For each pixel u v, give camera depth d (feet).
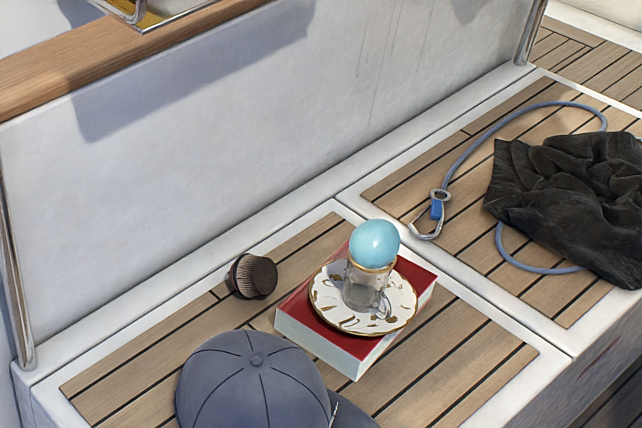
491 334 3.569
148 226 3.745
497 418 3.273
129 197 3.539
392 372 3.444
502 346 3.518
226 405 3.012
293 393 2.999
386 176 4.422
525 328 3.607
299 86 3.909
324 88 4.059
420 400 3.335
